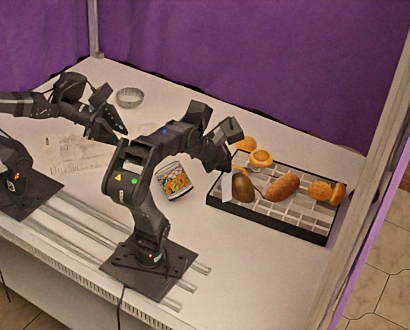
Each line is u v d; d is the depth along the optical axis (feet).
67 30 6.676
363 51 5.216
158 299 4.086
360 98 5.557
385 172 5.663
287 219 4.888
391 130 2.211
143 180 3.317
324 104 5.853
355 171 5.641
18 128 5.842
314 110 5.980
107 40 7.054
